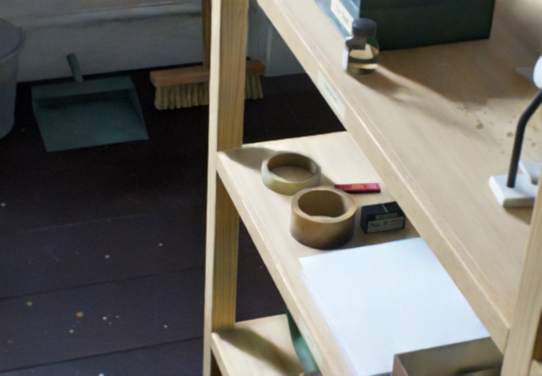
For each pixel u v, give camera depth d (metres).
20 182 2.916
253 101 3.260
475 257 1.256
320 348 1.713
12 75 2.983
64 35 3.255
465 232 1.290
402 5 1.567
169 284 2.640
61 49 3.274
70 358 2.442
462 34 1.618
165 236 2.774
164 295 2.610
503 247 1.272
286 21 1.660
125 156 3.024
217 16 1.975
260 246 1.922
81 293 2.603
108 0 3.261
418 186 1.356
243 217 1.991
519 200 1.325
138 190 2.912
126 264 2.687
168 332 2.517
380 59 1.579
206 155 3.045
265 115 3.207
